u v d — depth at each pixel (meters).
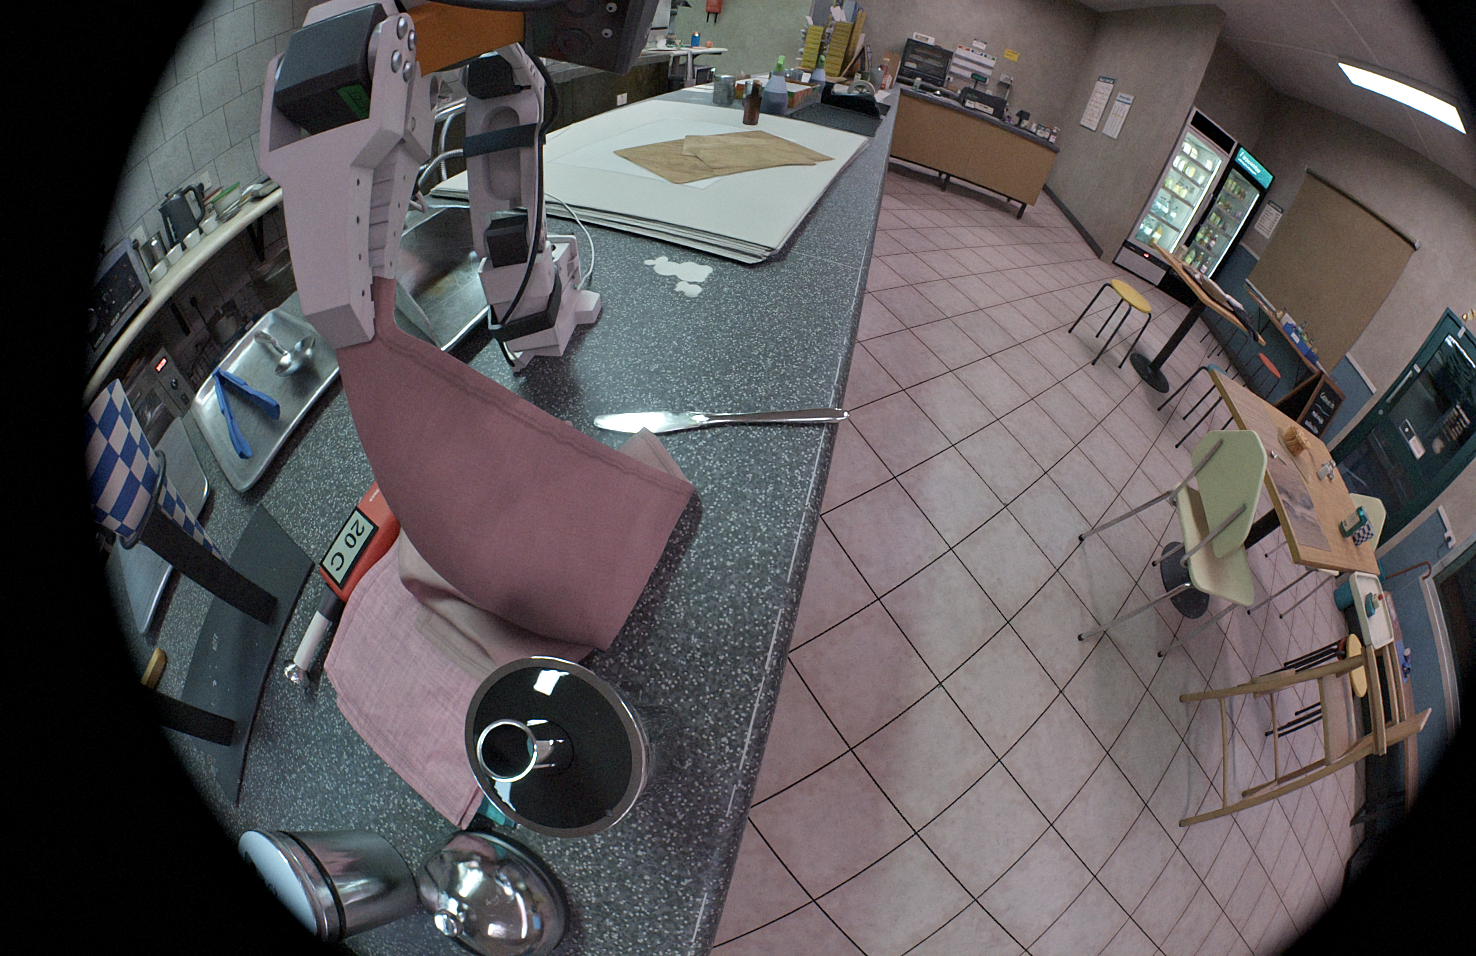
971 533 1.319
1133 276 3.766
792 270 0.500
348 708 0.106
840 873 0.590
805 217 0.614
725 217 0.532
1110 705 0.930
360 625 0.143
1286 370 2.370
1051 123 5.063
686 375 0.357
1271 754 0.667
